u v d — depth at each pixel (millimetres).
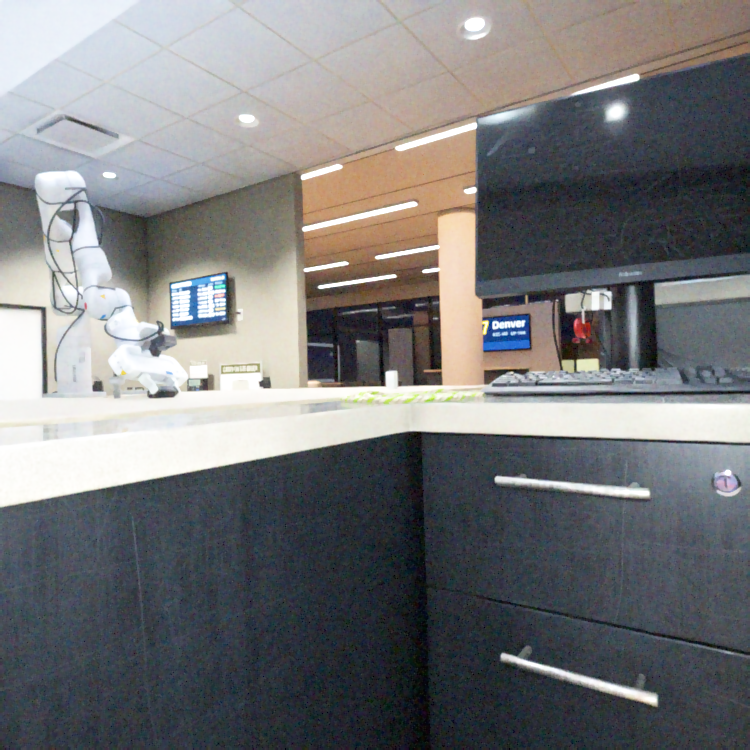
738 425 543
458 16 2991
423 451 769
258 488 533
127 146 4499
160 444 432
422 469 800
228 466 503
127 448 409
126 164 4864
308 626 586
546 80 3670
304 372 5192
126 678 416
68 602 382
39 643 366
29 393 4120
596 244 974
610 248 963
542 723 677
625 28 3137
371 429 674
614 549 631
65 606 381
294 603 569
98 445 391
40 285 5450
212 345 5800
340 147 4636
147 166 4922
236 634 505
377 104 3936
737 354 1112
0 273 5160
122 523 417
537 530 680
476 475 725
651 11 2995
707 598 580
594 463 642
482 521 720
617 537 629
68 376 1672
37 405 1013
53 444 366
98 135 4278
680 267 912
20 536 359
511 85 3720
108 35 3068
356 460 667
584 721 650
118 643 411
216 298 5654
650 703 571
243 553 515
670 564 599
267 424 529
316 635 596
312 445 582
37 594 366
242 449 502
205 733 473
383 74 3541
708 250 896
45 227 1448
